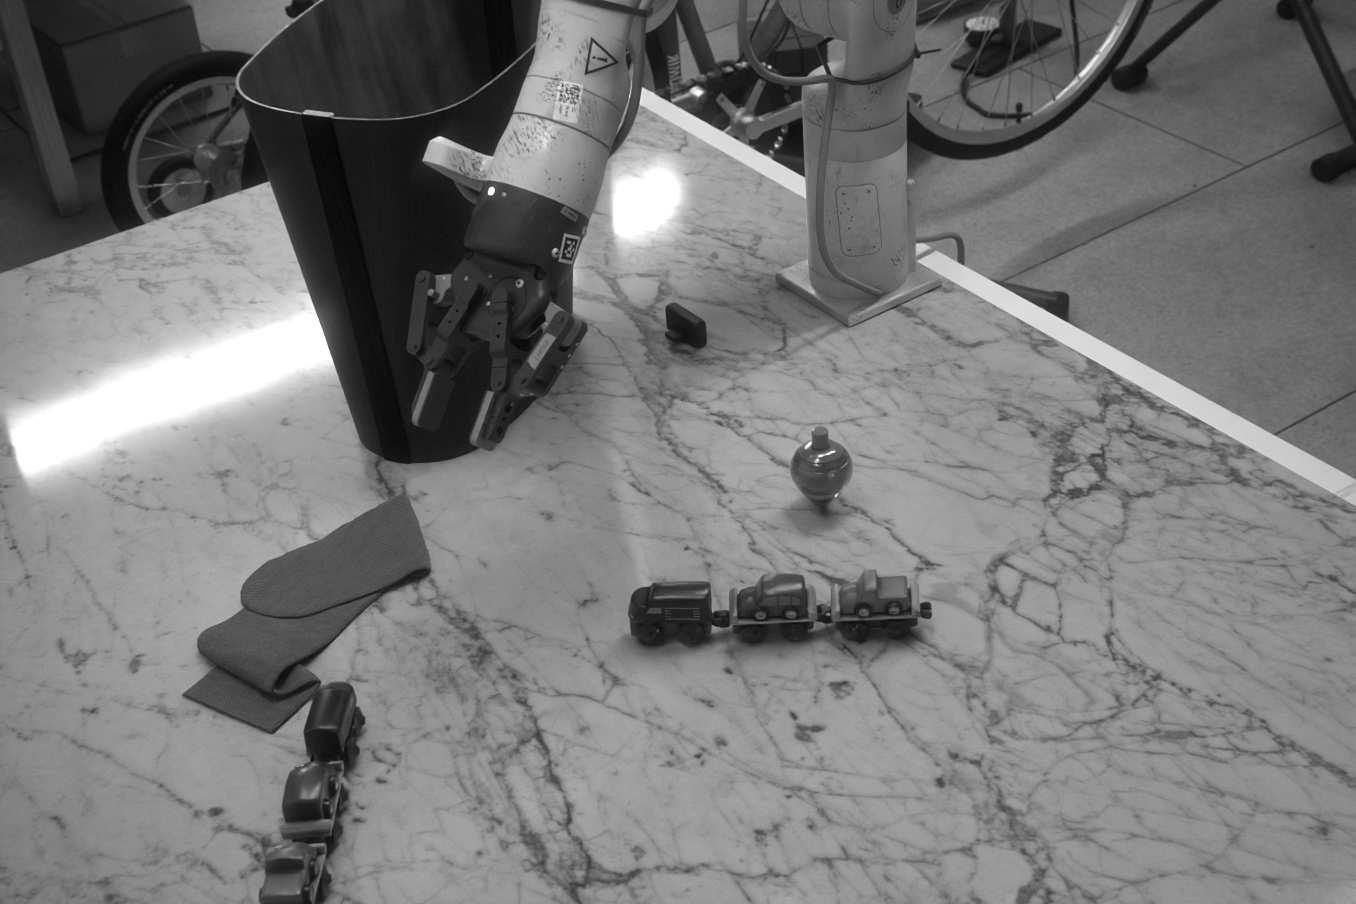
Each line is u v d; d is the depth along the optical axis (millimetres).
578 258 1964
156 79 3414
